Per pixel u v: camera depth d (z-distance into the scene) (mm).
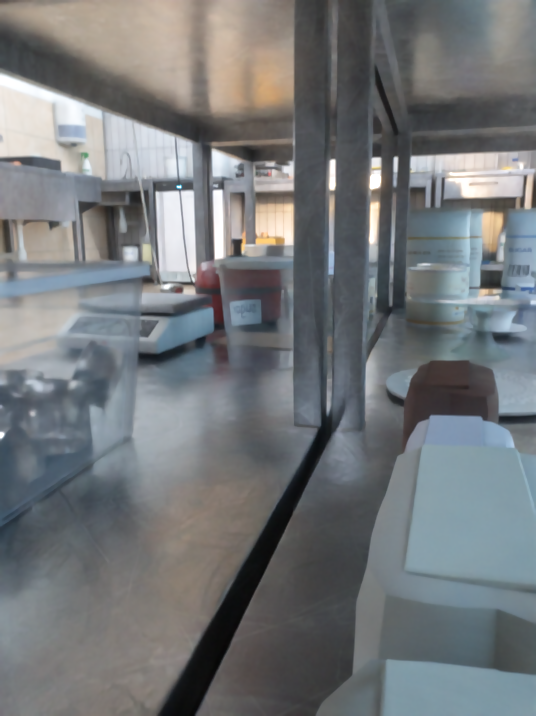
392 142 1870
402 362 1159
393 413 836
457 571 135
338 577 442
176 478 621
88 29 1054
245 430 769
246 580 473
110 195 5309
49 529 517
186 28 1053
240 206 5381
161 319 1242
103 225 5763
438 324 1568
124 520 532
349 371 753
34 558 471
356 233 717
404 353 1244
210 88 1492
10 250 4442
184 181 4955
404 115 1664
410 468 198
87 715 318
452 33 1094
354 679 88
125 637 379
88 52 1188
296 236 737
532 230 2162
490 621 129
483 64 1302
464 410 367
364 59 677
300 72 698
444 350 1271
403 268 1936
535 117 1759
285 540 495
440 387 376
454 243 1985
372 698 82
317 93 698
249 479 617
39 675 347
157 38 1106
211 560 466
